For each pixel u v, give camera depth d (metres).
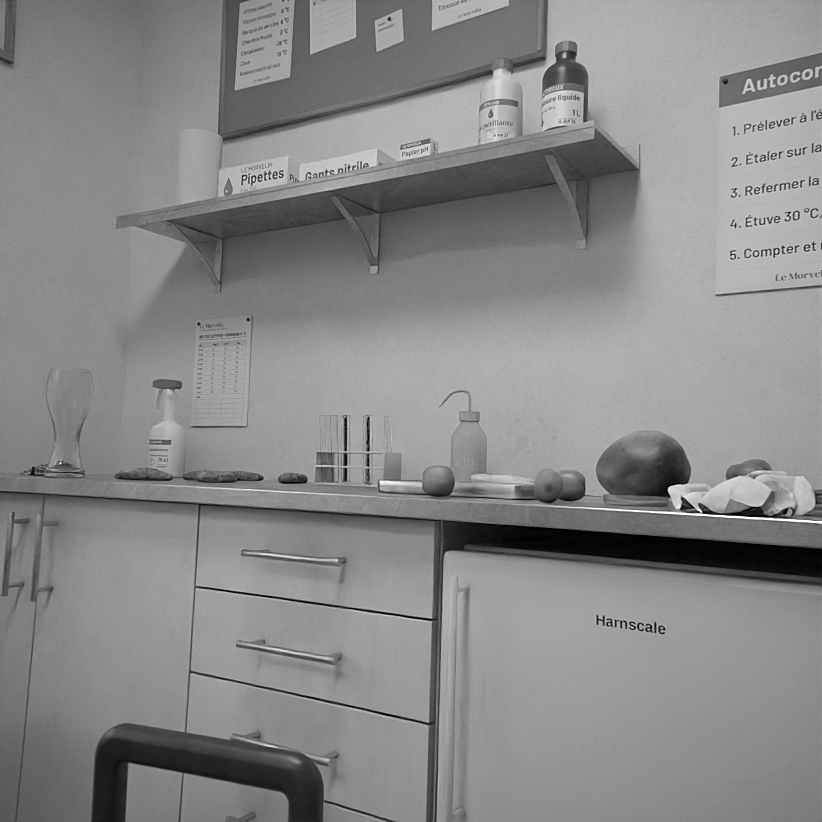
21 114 2.327
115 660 1.628
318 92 2.232
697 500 1.061
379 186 1.903
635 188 1.757
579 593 1.133
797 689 0.986
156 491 1.551
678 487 1.160
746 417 1.601
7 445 2.270
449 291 1.979
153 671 1.570
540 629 1.158
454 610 1.185
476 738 1.196
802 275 1.567
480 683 1.200
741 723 1.014
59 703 1.703
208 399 2.370
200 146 2.250
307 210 2.100
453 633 1.182
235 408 2.312
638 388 1.716
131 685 1.598
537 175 1.802
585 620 1.125
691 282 1.678
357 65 2.168
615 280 1.762
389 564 1.312
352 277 2.138
